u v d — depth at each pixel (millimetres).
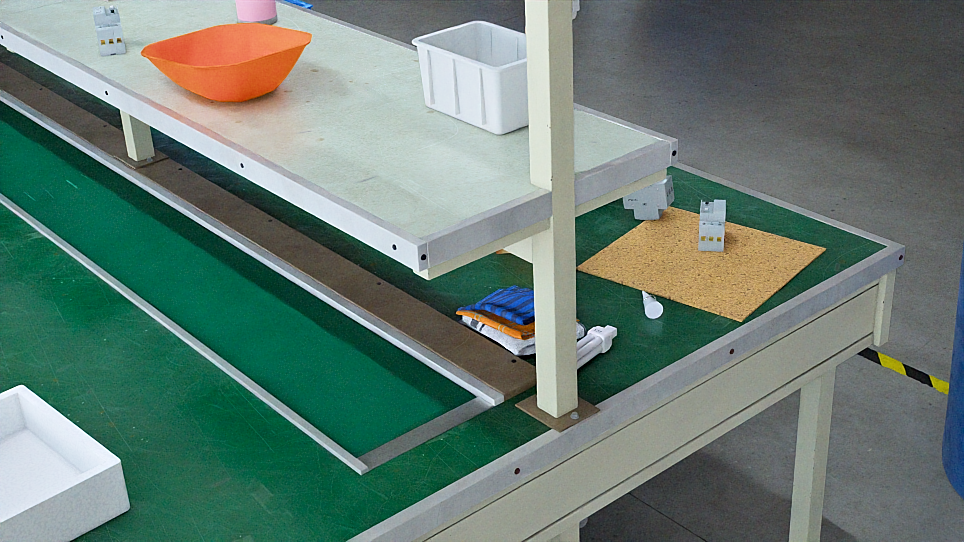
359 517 1618
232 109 1931
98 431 1810
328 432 1782
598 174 1669
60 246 2324
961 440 2698
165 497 1672
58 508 1574
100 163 2659
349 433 1778
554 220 1643
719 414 2008
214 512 1640
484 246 1585
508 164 1705
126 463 1741
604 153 1722
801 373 2126
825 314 2113
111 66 2132
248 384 1887
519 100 1788
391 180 1677
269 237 2295
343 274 2159
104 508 1622
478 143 1772
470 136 1796
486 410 1811
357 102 1933
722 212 2172
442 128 1827
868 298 2185
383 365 1927
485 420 1790
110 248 2313
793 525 2381
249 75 1887
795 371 2111
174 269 2230
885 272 2164
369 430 1782
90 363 1971
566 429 1759
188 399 1871
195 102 1965
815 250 2176
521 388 1844
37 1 2492
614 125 1807
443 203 1609
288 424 1803
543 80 1563
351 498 1652
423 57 1858
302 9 2361
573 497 1836
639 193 2291
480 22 1918
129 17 2371
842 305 2138
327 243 2290
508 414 1800
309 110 1913
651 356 1914
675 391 1886
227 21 2322
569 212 1656
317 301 2107
